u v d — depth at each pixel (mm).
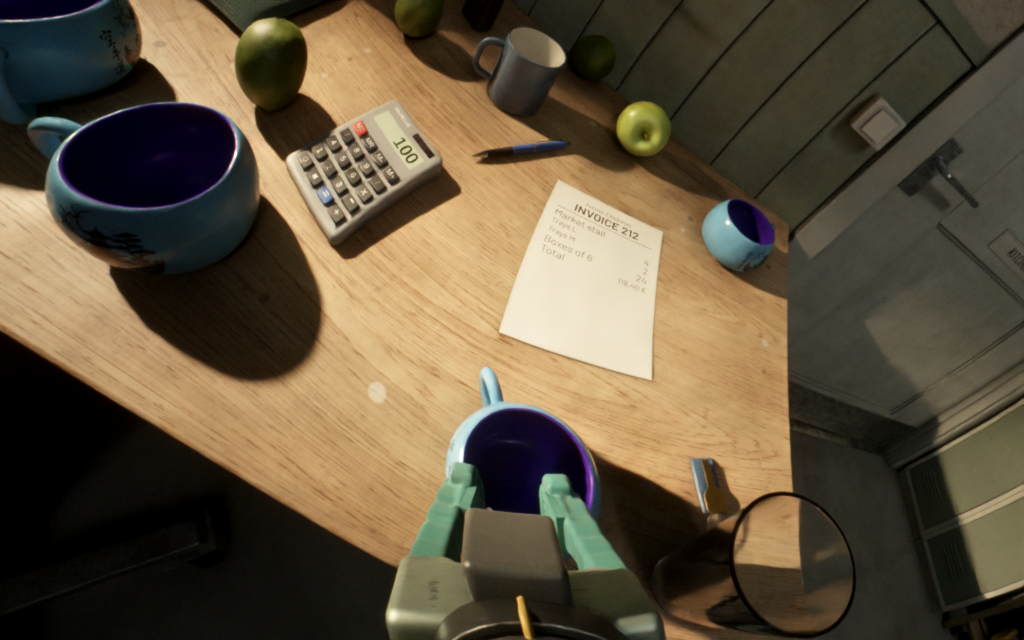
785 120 669
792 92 646
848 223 793
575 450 193
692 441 307
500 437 164
